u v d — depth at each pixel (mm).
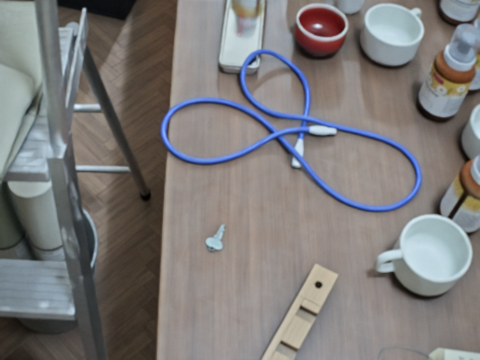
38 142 778
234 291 858
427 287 831
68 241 833
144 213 1767
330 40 1034
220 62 1032
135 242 1720
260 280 868
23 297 909
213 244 888
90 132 1893
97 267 1675
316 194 943
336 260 890
